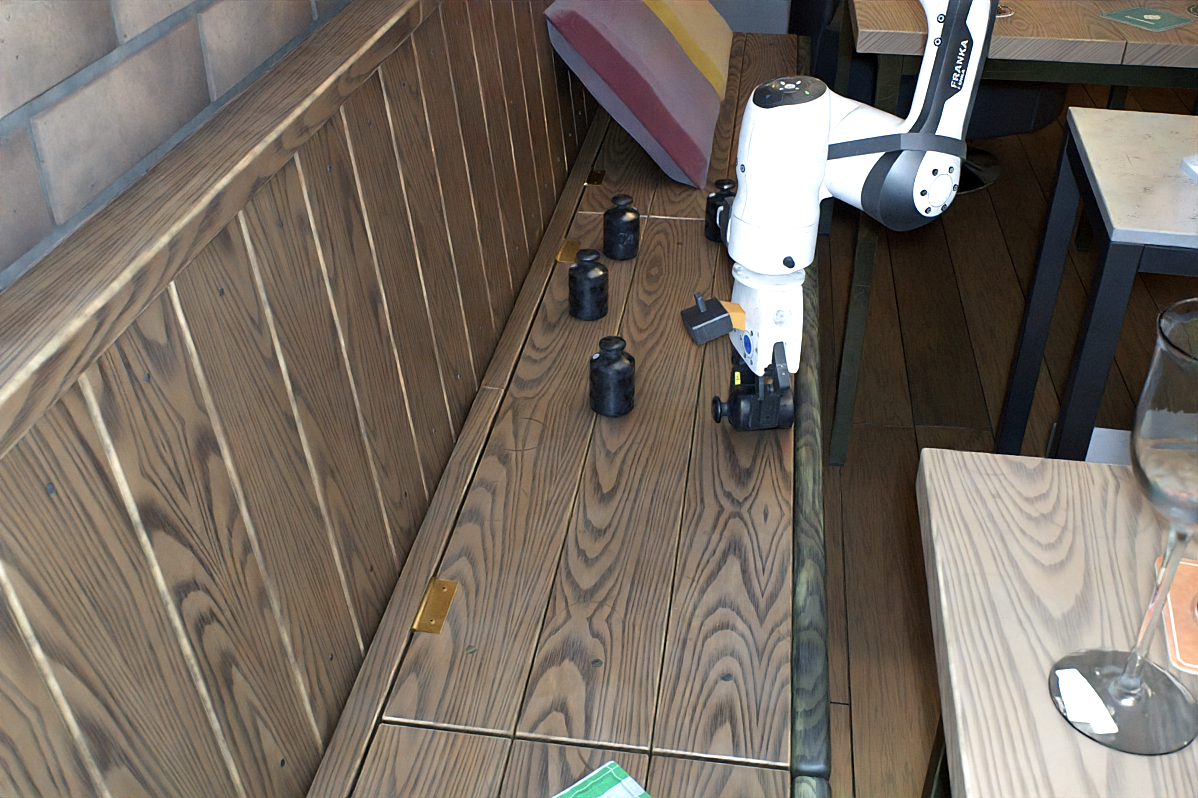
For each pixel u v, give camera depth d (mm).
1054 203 1584
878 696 1608
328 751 955
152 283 696
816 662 1039
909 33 1612
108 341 652
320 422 965
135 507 700
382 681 1019
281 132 866
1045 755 572
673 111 1905
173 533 740
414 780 931
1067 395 1360
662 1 2225
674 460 1292
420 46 1228
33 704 604
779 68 2451
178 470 747
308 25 1064
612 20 1886
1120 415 2186
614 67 1857
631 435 1332
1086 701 594
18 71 654
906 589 1788
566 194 1900
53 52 685
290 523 907
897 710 1587
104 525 668
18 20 650
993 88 2728
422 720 983
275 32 993
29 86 665
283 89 936
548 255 1715
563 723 980
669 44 2035
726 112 2226
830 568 1828
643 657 1044
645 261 1699
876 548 1869
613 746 963
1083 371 1324
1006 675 616
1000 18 1667
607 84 1860
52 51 684
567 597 1108
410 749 957
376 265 1098
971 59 1114
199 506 772
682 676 1025
